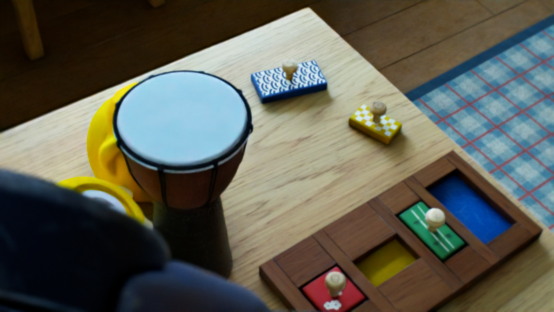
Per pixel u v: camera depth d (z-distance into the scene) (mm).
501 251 760
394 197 797
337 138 867
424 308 715
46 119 865
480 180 817
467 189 821
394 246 770
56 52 2036
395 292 725
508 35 2165
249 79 921
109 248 120
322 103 901
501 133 1915
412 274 738
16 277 111
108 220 120
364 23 2170
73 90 1949
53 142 844
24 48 2007
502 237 771
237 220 788
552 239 791
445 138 875
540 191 1802
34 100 1921
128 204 699
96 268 118
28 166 821
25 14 1907
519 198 1786
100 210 120
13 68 1990
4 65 1995
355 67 943
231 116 605
